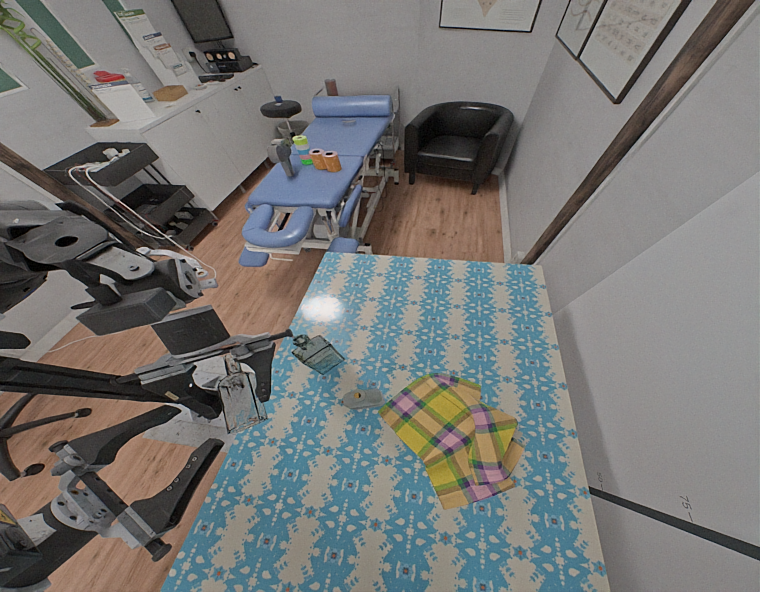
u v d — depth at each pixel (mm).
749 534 405
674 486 523
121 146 1672
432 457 521
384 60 2291
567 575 436
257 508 510
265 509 509
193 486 260
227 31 2165
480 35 1871
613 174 855
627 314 715
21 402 1282
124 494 1134
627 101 866
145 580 970
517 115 2101
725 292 491
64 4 1452
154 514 228
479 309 766
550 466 528
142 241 2016
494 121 2091
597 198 941
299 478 536
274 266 1945
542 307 759
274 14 2117
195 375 972
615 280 781
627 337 702
